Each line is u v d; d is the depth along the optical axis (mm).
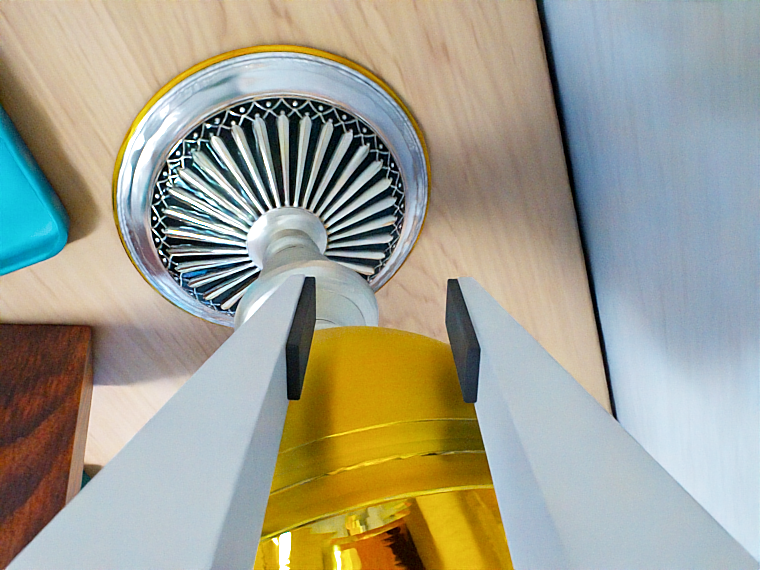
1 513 212
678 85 192
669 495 67
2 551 201
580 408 84
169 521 62
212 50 240
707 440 282
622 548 59
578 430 79
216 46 240
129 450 73
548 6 258
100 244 272
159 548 58
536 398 86
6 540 205
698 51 175
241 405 83
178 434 77
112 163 255
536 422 80
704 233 213
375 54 253
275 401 95
